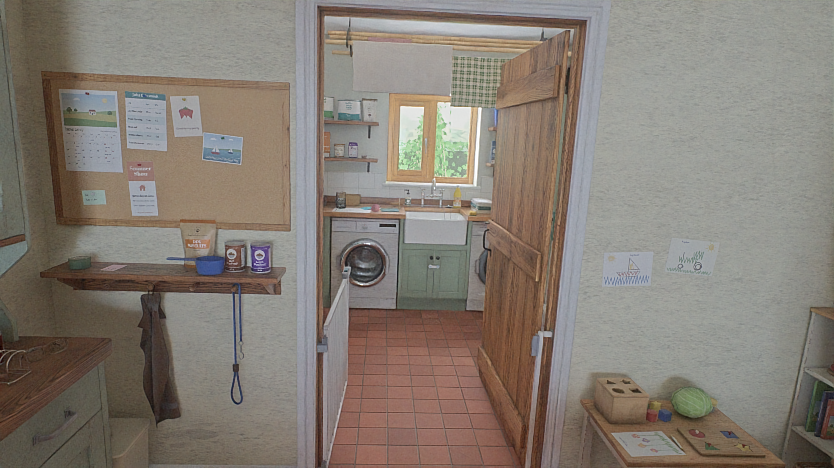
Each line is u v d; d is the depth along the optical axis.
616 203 2.049
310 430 2.177
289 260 2.038
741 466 1.779
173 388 2.128
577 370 2.192
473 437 2.700
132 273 1.861
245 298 2.062
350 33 3.114
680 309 2.155
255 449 2.202
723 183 2.052
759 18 1.927
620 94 1.962
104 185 1.931
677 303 2.149
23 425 1.233
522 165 2.566
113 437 1.958
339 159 4.679
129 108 1.878
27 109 1.851
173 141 1.910
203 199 1.958
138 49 1.854
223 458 2.204
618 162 2.016
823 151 2.043
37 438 1.275
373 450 2.553
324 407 2.222
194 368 2.114
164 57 1.863
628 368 2.201
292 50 1.878
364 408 2.945
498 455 2.554
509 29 4.190
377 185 4.975
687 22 1.918
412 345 3.872
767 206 2.079
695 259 2.111
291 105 1.917
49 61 1.849
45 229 1.970
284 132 1.916
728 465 1.776
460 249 4.519
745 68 1.962
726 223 2.086
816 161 2.050
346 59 4.731
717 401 2.114
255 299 2.065
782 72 1.972
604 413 2.040
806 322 2.193
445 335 4.098
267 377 2.136
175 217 1.968
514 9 1.867
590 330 2.157
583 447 2.177
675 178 2.039
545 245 2.220
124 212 1.955
